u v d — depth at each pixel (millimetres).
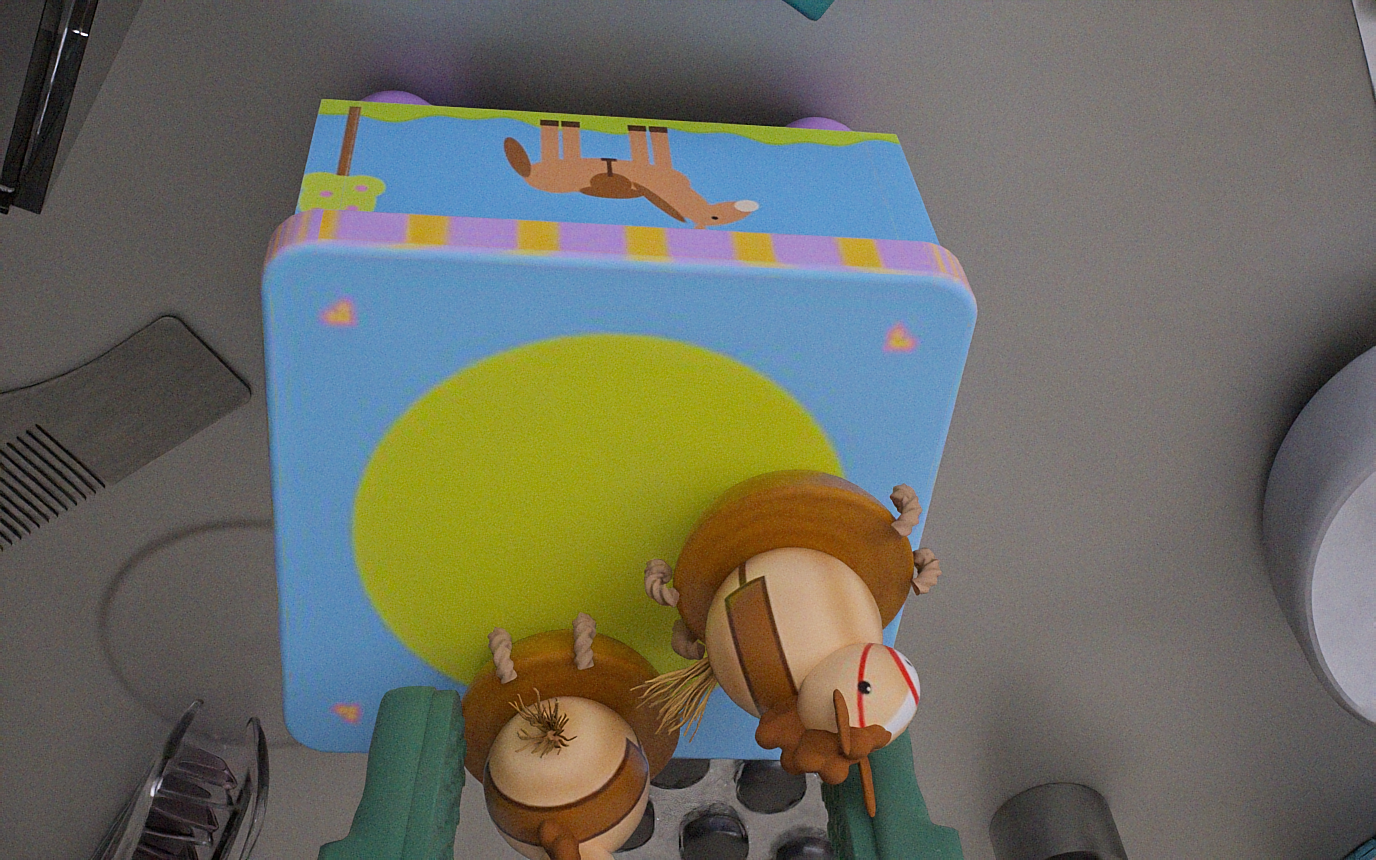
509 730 239
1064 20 274
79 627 340
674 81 276
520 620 258
